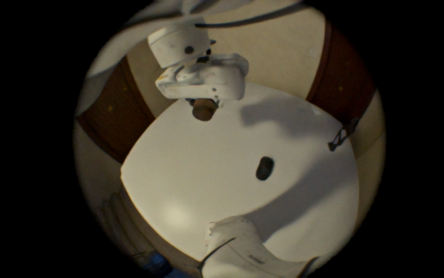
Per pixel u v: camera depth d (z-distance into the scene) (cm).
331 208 14.6
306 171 29.5
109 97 33.4
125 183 23.6
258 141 39.6
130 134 89.7
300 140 39.4
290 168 31.3
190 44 6.0
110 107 39.3
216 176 31.0
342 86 36.0
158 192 25.4
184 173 31.3
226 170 32.3
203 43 7.0
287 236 14.7
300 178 28.1
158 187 26.6
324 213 15.0
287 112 53.3
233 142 39.5
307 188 25.0
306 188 25.1
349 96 33.9
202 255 11.7
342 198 14.2
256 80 86.2
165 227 16.9
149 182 27.2
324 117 54.5
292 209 21.3
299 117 50.8
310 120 49.8
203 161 34.5
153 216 18.4
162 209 21.4
